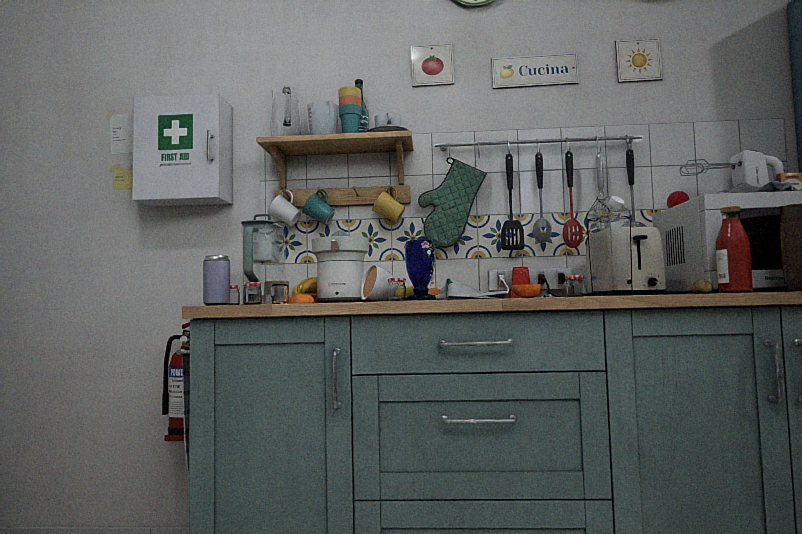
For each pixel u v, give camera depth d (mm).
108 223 2014
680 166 1893
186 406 1472
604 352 1292
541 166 1858
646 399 1284
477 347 1310
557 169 1918
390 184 1950
